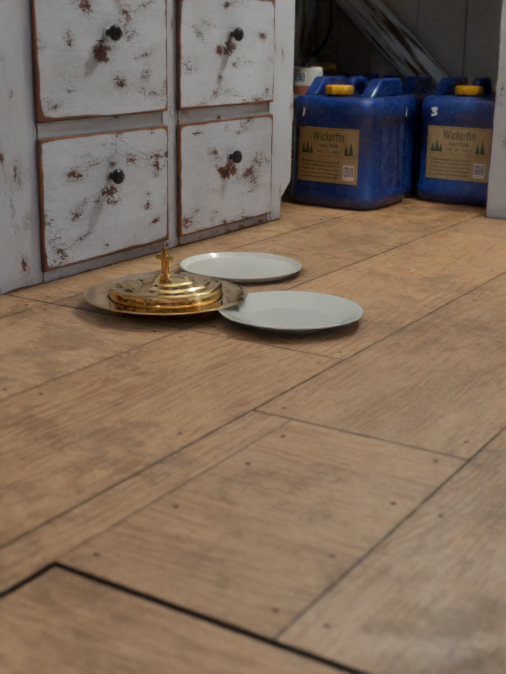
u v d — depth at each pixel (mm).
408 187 3413
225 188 2712
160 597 987
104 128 2283
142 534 1110
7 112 2030
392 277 2303
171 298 1905
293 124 3400
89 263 2314
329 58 3813
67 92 2148
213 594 994
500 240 2741
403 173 3309
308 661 891
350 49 3761
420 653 904
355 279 2279
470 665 888
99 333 1842
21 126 2068
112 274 2288
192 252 2530
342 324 1831
